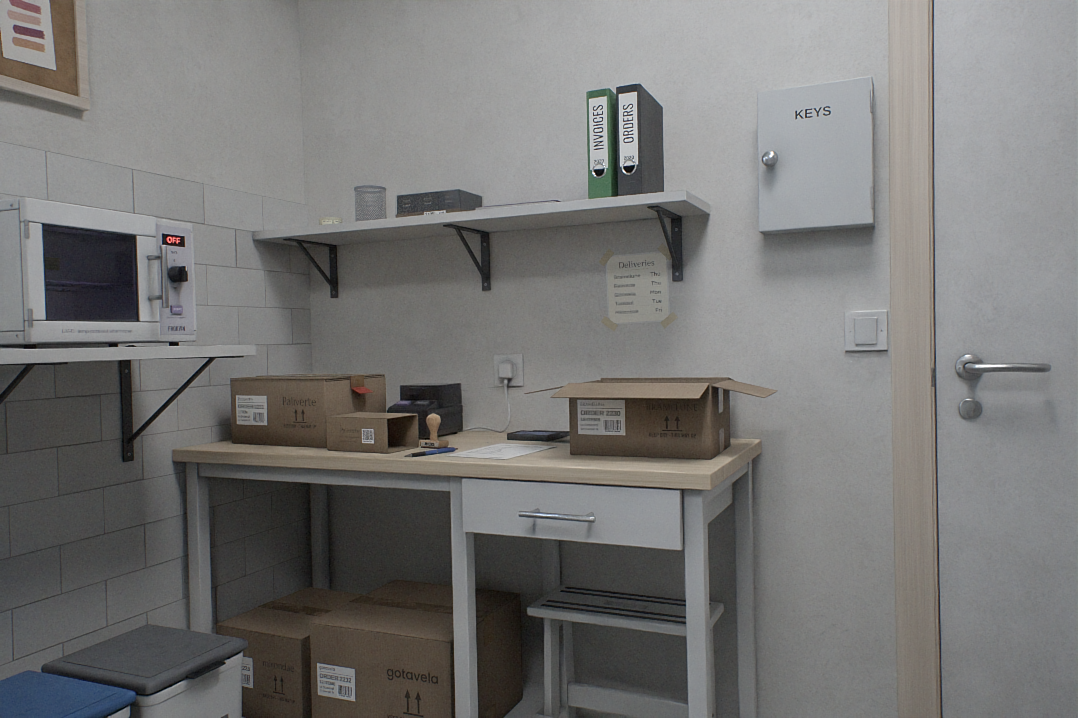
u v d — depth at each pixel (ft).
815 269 6.022
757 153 6.167
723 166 6.272
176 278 5.301
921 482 5.748
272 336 7.460
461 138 7.194
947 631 5.748
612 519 4.980
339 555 7.871
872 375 5.886
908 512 5.788
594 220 6.519
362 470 5.712
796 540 6.135
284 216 7.620
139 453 6.197
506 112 7.008
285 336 7.611
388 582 7.649
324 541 7.785
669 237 6.191
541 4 6.847
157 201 6.368
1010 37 5.492
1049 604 5.497
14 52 5.362
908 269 5.741
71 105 5.693
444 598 6.554
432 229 6.831
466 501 5.394
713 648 6.092
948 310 5.683
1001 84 5.519
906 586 5.808
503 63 7.006
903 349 5.769
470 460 5.429
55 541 5.606
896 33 5.732
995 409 5.586
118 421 6.041
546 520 5.161
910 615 5.804
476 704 5.571
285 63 7.702
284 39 7.695
